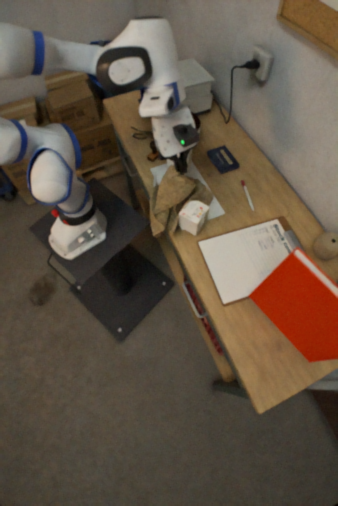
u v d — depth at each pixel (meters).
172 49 0.507
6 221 1.936
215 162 0.990
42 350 1.512
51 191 0.639
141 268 1.728
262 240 0.851
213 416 1.343
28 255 1.801
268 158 1.037
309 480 1.168
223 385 1.107
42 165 0.640
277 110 0.884
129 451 1.272
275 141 0.959
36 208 1.983
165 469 1.230
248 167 1.000
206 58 1.158
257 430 1.303
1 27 0.409
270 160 1.030
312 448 1.244
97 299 1.639
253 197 0.935
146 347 1.516
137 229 0.999
